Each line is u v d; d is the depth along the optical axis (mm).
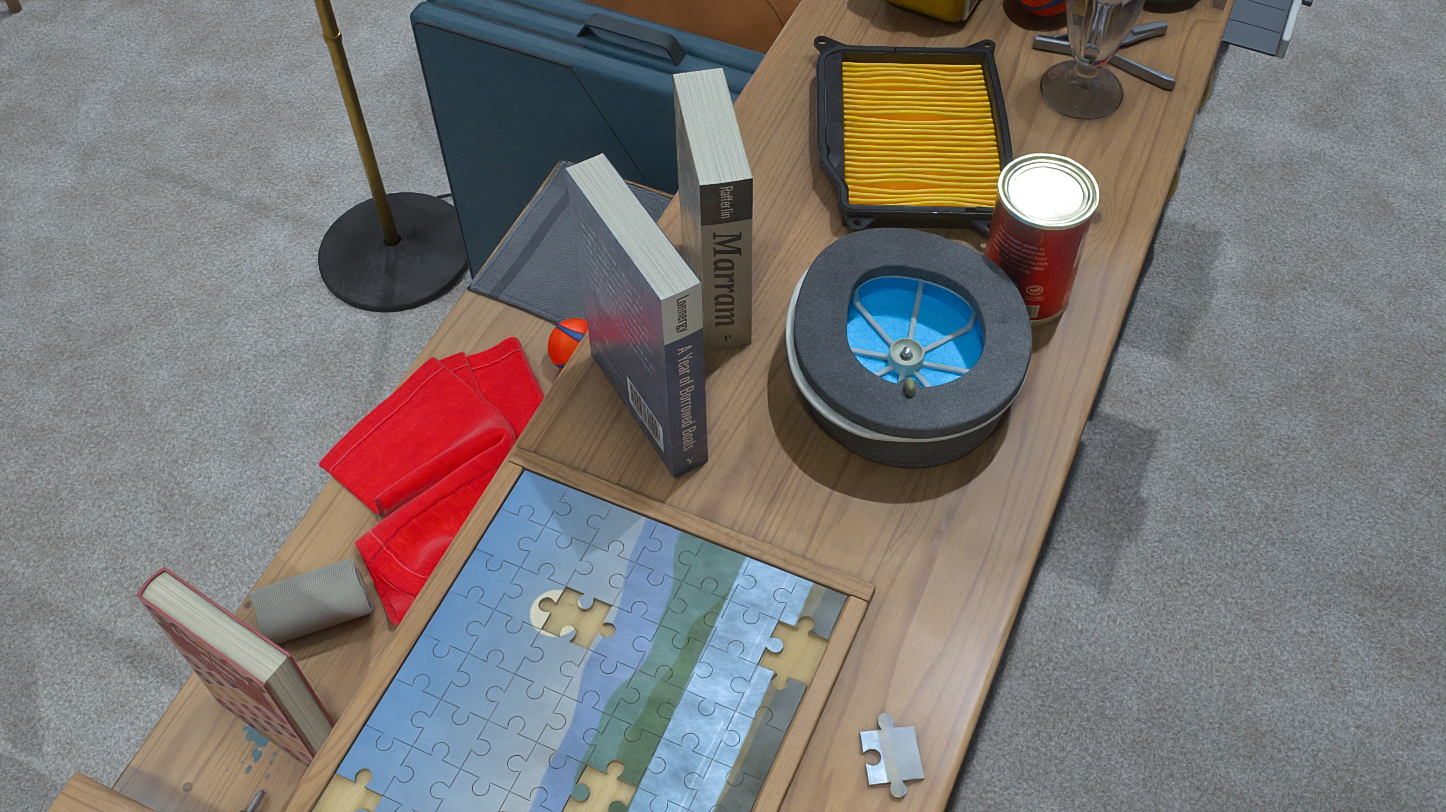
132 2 2736
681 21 2060
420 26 1789
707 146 933
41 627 1934
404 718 877
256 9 2715
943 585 938
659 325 854
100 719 1853
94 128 2525
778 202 1145
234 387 2176
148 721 1851
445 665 898
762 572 935
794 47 1257
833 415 959
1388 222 2356
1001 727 1837
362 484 1520
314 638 1418
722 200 926
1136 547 1993
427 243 2322
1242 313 2242
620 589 929
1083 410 1020
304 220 2382
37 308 2275
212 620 1175
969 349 1032
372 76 2594
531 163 1913
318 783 850
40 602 1957
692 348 882
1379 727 1827
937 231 1125
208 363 2204
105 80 2601
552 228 1737
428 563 1436
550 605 927
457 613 920
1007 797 1781
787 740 864
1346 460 2075
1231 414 2126
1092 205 989
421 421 1562
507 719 876
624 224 865
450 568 937
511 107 1838
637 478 990
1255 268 2297
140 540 2016
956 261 1023
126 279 2309
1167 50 1251
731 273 988
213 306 2273
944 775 861
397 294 2261
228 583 1973
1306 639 1904
